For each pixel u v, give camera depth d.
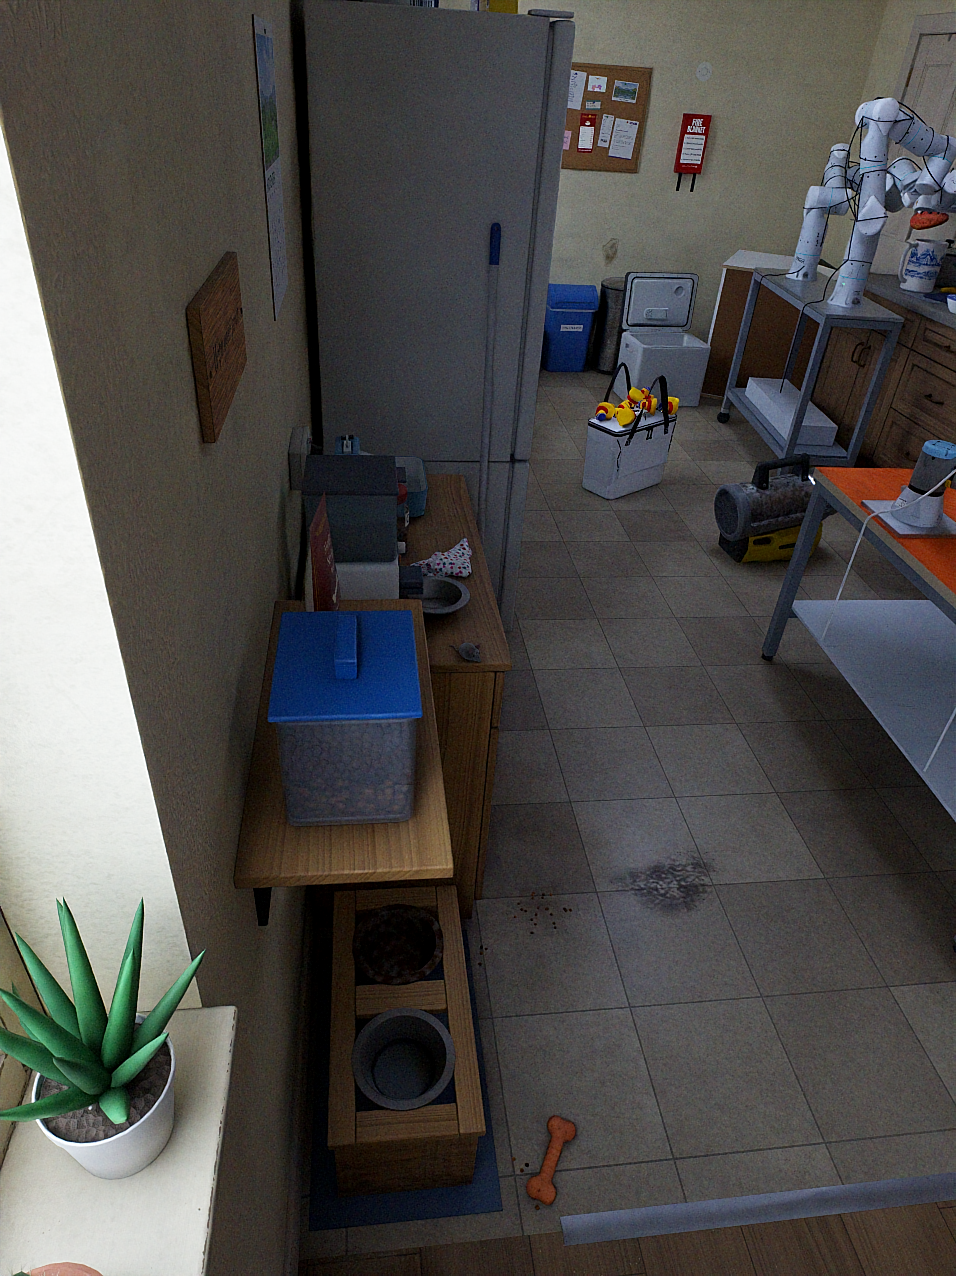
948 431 3.600
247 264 1.071
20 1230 0.567
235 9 0.997
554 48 1.915
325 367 2.276
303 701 0.854
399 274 2.159
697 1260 1.395
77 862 0.593
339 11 1.828
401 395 2.345
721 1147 1.548
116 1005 0.530
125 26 0.520
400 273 2.158
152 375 0.576
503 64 1.920
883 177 3.411
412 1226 1.413
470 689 1.535
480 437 2.445
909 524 2.185
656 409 3.919
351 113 1.941
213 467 0.805
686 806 2.282
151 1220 0.576
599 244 5.437
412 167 2.020
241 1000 0.918
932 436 3.702
